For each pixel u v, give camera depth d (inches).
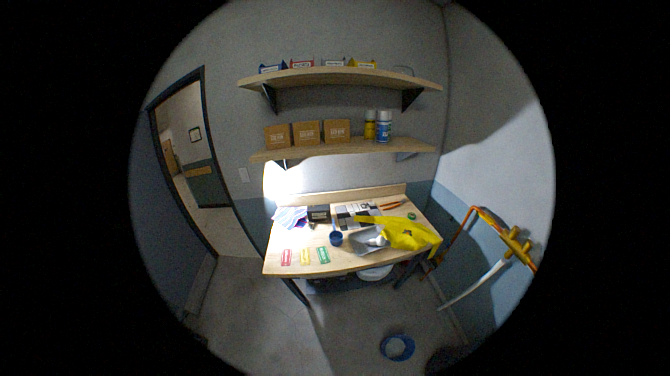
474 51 15.73
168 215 26.51
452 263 35.34
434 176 45.78
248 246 63.74
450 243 33.64
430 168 43.66
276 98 26.80
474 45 14.54
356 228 33.19
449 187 39.14
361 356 22.87
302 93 27.48
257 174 34.59
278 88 25.43
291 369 16.70
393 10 17.50
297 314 37.05
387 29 21.08
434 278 43.29
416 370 13.65
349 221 35.40
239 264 52.80
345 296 44.90
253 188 36.25
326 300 43.30
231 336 21.32
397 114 33.26
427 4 14.63
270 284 47.03
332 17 18.41
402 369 15.60
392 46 23.80
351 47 23.42
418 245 26.01
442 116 34.98
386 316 35.94
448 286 34.59
